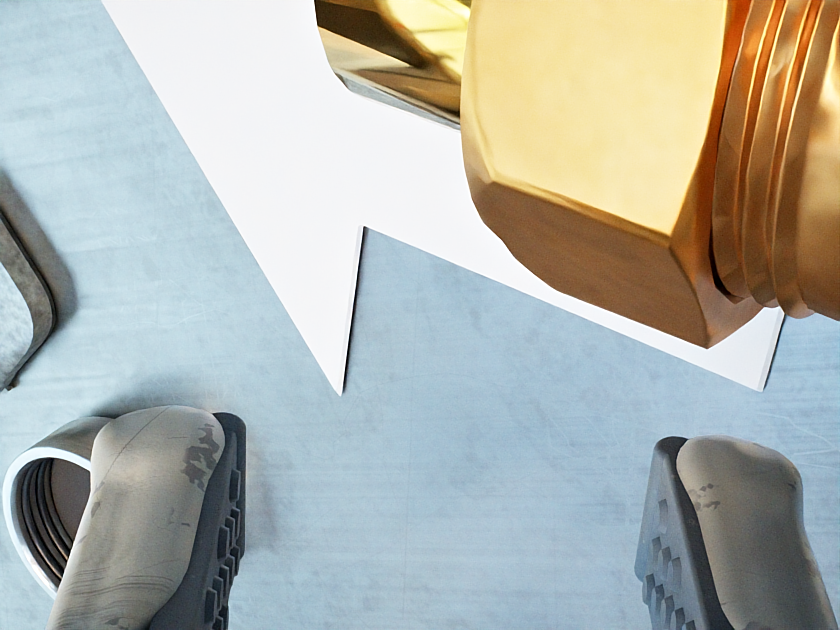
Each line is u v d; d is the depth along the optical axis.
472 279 0.277
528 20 0.092
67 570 0.140
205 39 0.284
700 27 0.087
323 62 0.274
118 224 0.314
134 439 0.153
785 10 0.088
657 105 0.090
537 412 0.281
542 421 0.281
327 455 0.310
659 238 0.093
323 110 0.277
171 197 0.305
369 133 0.274
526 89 0.094
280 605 0.333
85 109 0.307
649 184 0.092
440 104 0.107
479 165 0.098
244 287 0.304
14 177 0.324
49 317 0.331
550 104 0.093
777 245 0.094
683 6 0.087
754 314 0.112
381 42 0.106
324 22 0.107
